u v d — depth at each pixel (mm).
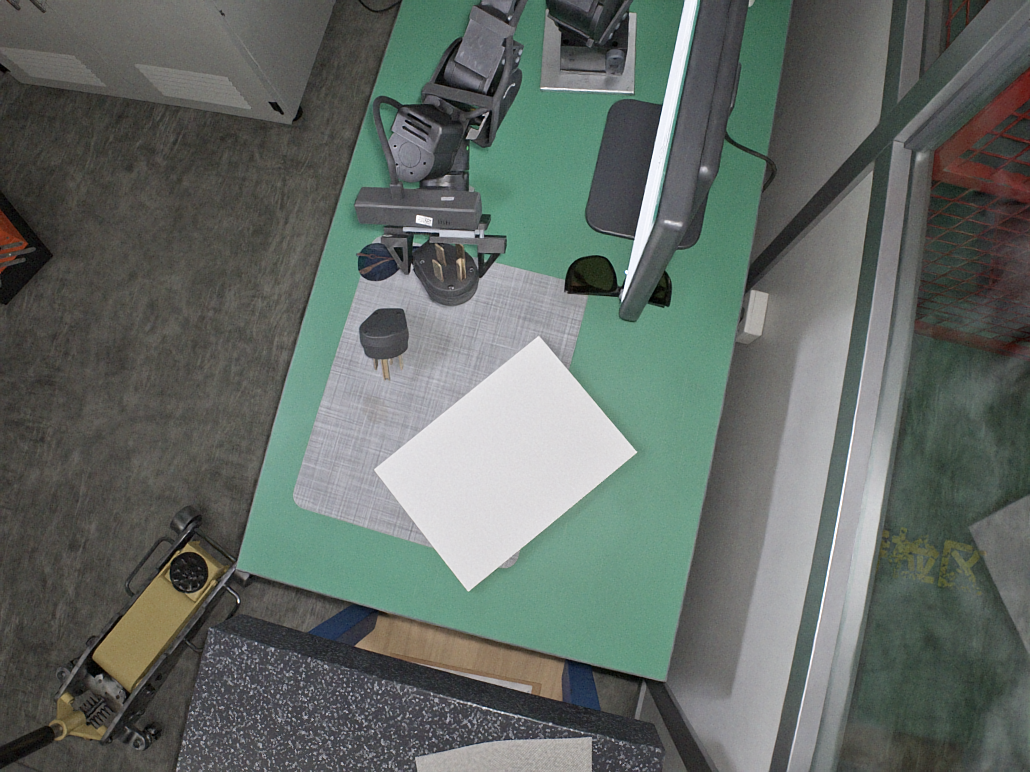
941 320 1700
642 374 951
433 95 700
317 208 1824
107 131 1896
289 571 930
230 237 1823
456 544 912
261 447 1730
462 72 699
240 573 1608
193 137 1878
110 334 1797
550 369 943
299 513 942
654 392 946
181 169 1864
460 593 916
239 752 819
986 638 1574
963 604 1590
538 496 917
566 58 979
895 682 1570
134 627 1545
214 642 842
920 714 1555
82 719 1476
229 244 1820
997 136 852
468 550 910
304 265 1800
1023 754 1525
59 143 1900
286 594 1669
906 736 1549
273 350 1768
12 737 1639
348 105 1868
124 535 1710
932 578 1603
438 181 752
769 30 1025
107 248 1838
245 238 1821
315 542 935
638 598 904
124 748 1625
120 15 1378
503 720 812
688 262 972
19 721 1645
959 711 1551
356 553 930
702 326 957
